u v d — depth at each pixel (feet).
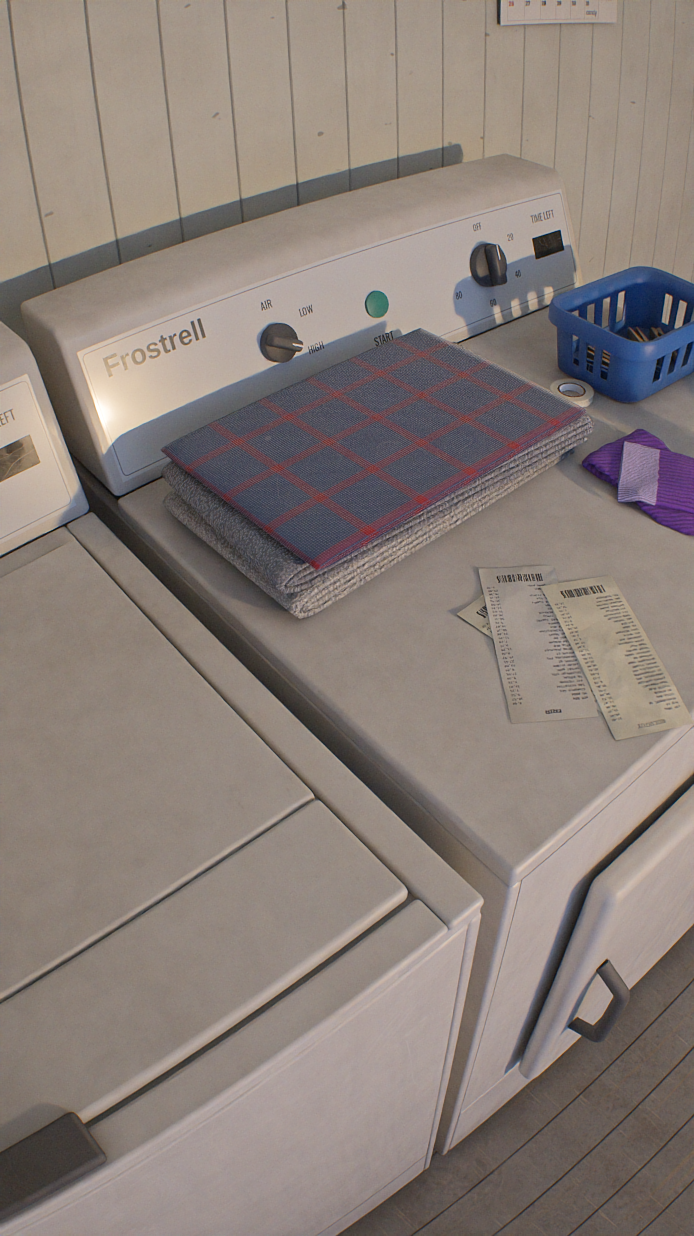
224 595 2.409
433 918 1.741
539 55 3.776
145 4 2.533
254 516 2.333
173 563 2.562
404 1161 3.229
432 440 2.547
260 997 1.606
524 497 2.678
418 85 3.476
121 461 2.706
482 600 2.368
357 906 1.737
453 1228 3.652
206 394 2.816
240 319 2.810
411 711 2.117
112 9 2.472
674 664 2.196
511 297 3.471
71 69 2.531
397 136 3.585
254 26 2.848
